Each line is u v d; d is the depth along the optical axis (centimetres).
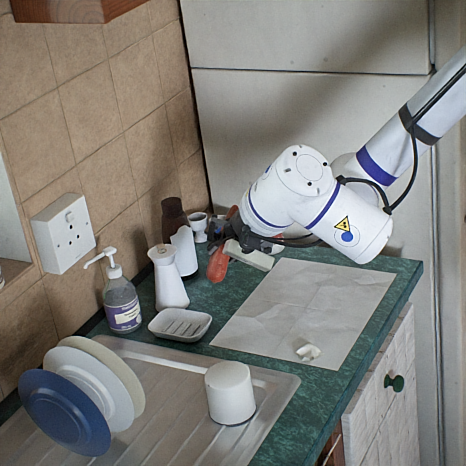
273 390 158.6
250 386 152.1
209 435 151.1
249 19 192.2
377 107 188.1
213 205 223.1
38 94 163.3
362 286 185.5
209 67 203.3
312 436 147.0
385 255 205.8
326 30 184.9
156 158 201.4
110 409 144.2
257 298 186.7
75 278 179.8
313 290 186.6
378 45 181.1
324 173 144.0
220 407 151.1
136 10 187.8
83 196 171.5
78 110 174.2
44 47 163.3
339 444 167.7
